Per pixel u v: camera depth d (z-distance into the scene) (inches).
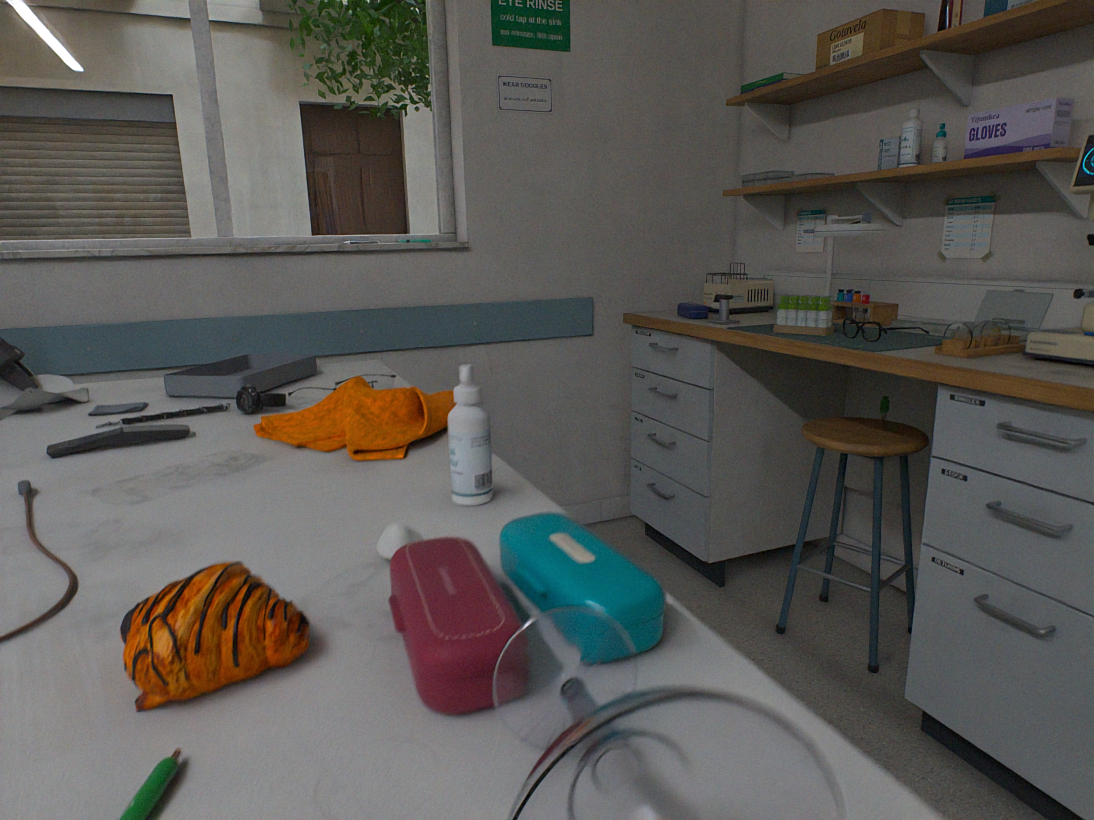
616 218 107.98
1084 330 55.94
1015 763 54.87
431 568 18.68
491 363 105.03
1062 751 51.37
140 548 24.61
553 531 20.90
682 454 94.30
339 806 13.01
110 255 82.95
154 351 87.08
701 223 113.91
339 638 18.63
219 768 14.04
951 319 78.06
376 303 96.80
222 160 91.01
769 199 104.10
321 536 25.28
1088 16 63.48
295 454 35.50
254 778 13.75
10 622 19.83
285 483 31.12
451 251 99.29
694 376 89.71
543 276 105.35
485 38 95.13
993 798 58.05
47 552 23.95
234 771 13.95
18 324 81.71
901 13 78.37
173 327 87.34
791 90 92.22
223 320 89.33
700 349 87.86
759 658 78.20
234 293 89.75
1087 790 50.02
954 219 80.45
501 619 16.08
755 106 99.96
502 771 13.78
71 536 25.80
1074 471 48.51
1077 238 68.95
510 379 106.73
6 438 39.94
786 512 96.21
